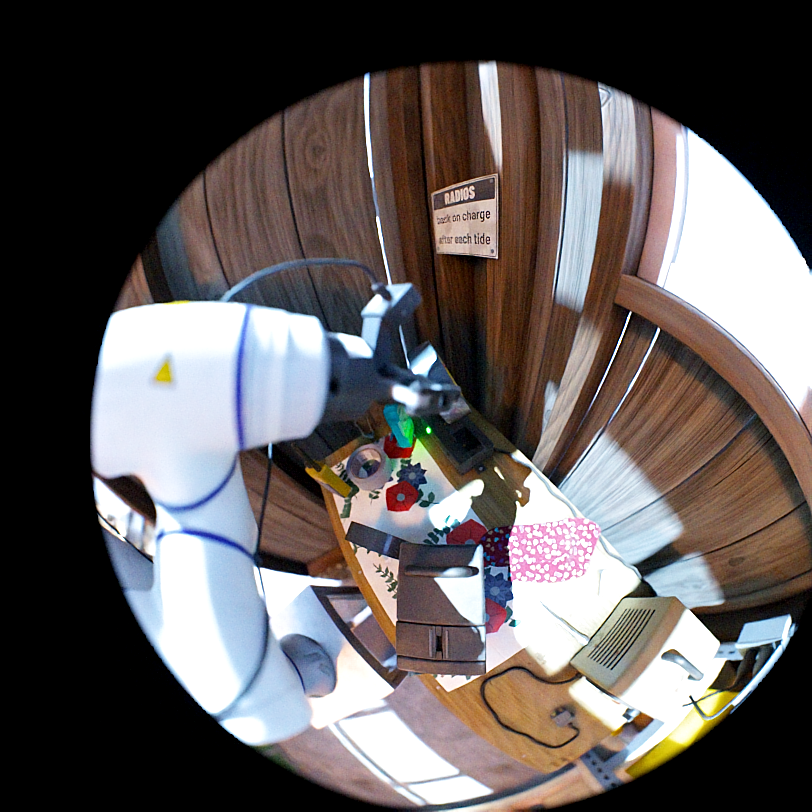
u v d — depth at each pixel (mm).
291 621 301
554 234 229
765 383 57
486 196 183
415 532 423
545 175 147
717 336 91
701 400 182
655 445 287
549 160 118
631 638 170
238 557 75
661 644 123
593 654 204
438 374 256
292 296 308
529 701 187
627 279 144
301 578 971
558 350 382
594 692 170
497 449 532
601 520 508
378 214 286
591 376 280
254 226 124
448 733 390
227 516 84
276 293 275
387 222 312
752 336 68
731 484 159
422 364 257
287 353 88
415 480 498
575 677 193
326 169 120
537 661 248
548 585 346
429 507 458
